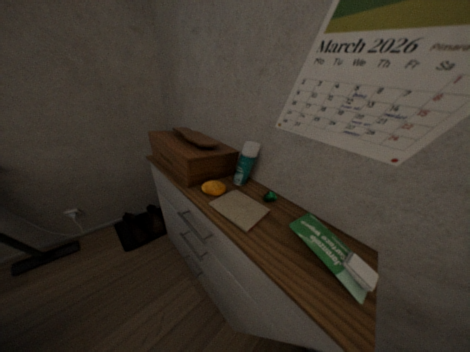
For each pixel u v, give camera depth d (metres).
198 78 0.549
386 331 0.414
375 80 0.246
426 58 0.205
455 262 0.264
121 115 0.745
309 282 0.251
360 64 0.250
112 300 0.783
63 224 0.920
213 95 0.528
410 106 0.231
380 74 0.239
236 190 0.451
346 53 0.257
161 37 0.608
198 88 0.571
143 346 0.668
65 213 0.860
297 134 0.373
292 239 0.328
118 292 0.816
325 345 0.229
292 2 0.281
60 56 0.518
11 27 0.433
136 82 0.698
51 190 0.762
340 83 0.277
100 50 0.567
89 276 0.854
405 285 0.335
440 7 0.185
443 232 0.260
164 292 0.854
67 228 0.954
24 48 0.466
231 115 0.505
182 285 0.901
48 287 0.781
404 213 0.287
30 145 0.611
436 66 0.202
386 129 0.259
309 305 0.221
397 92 0.234
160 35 0.608
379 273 0.365
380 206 0.310
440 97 0.209
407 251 0.308
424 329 0.343
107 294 0.800
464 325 0.290
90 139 0.727
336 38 0.258
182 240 0.745
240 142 0.525
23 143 0.595
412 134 0.240
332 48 0.267
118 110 0.724
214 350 0.697
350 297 0.242
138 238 1.067
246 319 0.486
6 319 0.662
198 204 0.371
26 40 0.460
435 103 0.214
